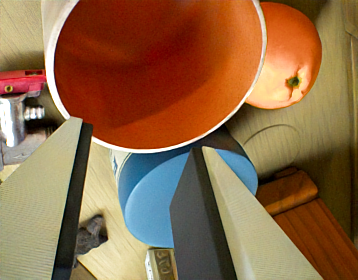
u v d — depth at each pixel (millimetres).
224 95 176
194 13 217
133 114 187
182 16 221
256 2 141
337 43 267
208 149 74
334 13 252
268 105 222
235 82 173
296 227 294
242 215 56
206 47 200
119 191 231
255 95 217
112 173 280
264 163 319
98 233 300
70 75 182
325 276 262
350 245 274
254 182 239
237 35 174
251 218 56
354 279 256
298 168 336
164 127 181
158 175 213
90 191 284
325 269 266
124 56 225
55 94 141
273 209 303
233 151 219
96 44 218
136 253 342
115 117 180
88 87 189
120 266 347
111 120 177
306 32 206
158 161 210
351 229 427
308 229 290
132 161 223
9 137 217
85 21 209
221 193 61
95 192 286
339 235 282
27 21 201
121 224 314
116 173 242
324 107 301
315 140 321
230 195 60
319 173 349
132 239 329
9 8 194
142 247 340
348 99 304
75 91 174
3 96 205
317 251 276
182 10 219
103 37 218
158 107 192
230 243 53
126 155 232
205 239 57
